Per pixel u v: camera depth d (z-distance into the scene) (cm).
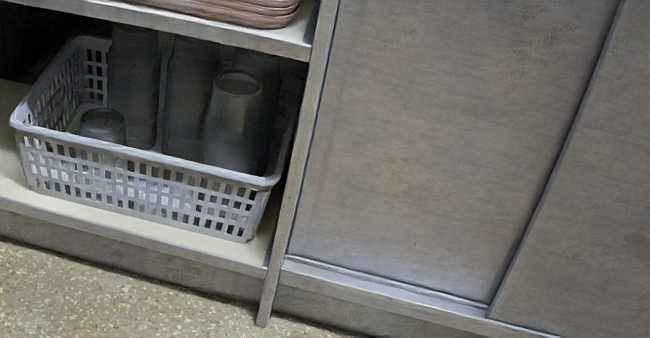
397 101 74.7
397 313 87.4
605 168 67.9
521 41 66.2
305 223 87.9
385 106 75.5
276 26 73.1
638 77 61.5
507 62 68.0
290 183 81.8
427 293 87.0
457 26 67.8
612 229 71.4
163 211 96.6
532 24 64.9
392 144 77.8
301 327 96.6
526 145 72.2
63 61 103.6
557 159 71.7
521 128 71.3
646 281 73.2
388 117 76.1
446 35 68.8
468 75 70.3
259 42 73.6
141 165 102.9
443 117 73.9
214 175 86.8
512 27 65.8
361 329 95.1
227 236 93.0
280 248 87.6
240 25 74.3
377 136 77.9
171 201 92.1
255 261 91.0
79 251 103.9
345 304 93.5
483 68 69.3
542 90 68.2
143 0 75.7
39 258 104.8
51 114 102.5
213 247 92.6
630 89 62.4
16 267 103.5
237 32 73.8
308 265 90.7
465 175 76.8
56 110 104.0
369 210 83.7
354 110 77.1
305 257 90.9
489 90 70.3
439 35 69.0
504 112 71.1
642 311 75.5
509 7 64.8
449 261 83.9
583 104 65.7
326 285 88.6
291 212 84.0
